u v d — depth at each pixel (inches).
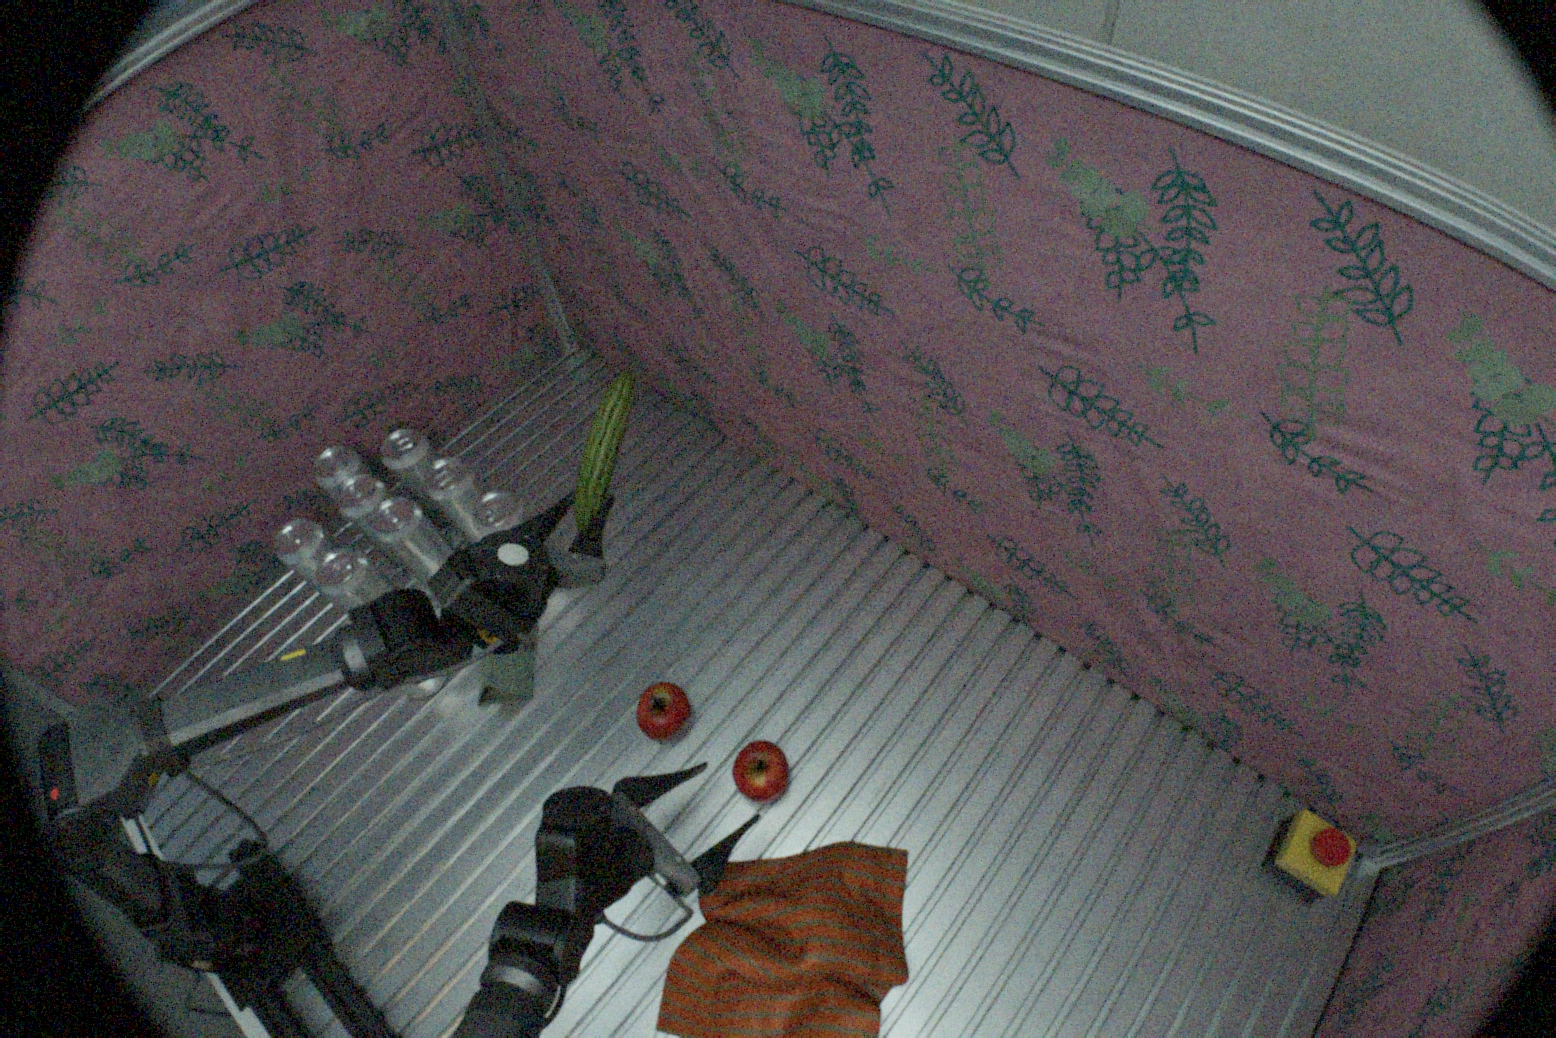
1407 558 20.26
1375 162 13.71
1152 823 31.78
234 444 35.29
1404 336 16.33
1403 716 24.36
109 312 27.31
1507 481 16.67
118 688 35.48
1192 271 19.05
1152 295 20.36
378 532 34.74
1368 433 18.65
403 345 40.71
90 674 33.67
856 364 31.66
